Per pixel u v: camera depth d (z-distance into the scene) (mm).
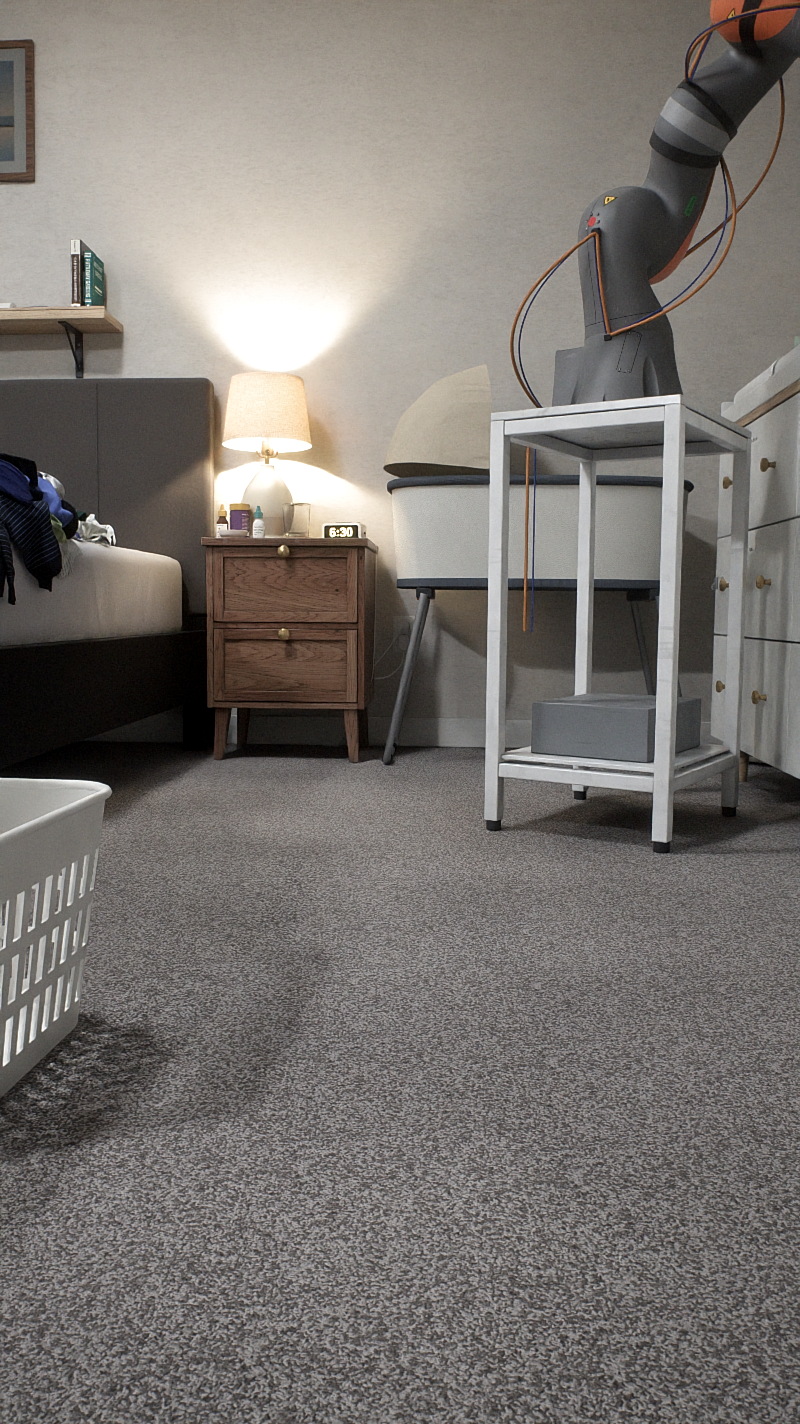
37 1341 617
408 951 1347
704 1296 665
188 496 3230
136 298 3285
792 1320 641
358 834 2044
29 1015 970
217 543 2930
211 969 1272
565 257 1980
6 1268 686
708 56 3122
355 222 3226
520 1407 570
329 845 1947
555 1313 649
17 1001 940
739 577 2196
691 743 2182
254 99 3207
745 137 3139
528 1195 783
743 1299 662
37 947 970
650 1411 566
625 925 1465
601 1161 832
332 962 1302
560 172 3179
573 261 3202
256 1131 877
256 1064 1007
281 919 1480
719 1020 1124
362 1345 619
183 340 3289
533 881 1700
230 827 2098
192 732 3198
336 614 2947
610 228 1974
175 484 3229
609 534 2803
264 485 3093
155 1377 589
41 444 3240
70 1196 774
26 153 3240
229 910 1522
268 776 2737
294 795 2463
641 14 3121
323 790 2535
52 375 3322
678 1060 1022
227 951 1339
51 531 2023
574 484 2783
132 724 3403
